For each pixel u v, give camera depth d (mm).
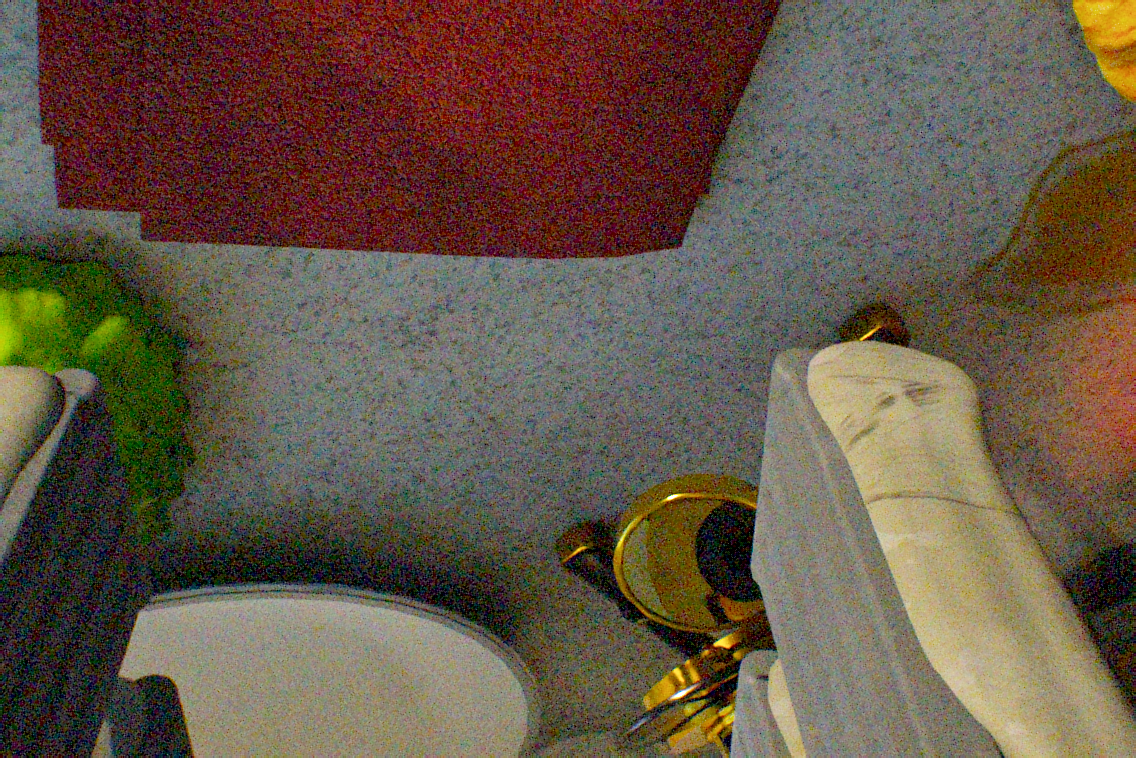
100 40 288
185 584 454
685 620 404
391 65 297
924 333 443
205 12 277
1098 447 520
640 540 389
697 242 388
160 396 358
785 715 102
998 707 64
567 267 383
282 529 443
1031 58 364
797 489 84
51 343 328
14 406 83
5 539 75
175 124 296
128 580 94
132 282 351
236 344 376
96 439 86
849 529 76
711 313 412
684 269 395
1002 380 473
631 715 600
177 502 421
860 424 82
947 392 85
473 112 311
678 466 467
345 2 283
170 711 104
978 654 67
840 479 79
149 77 286
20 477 79
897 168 384
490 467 444
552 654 544
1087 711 65
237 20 281
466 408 419
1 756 71
